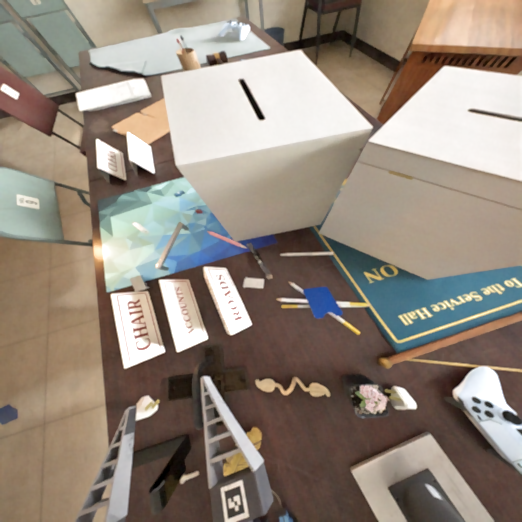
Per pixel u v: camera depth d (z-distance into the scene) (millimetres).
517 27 860
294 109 245
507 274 419
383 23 1986
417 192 237
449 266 338
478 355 362
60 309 1211
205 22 2012
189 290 446
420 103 234
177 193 573
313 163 259
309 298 407
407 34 1847
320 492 301
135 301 419
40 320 1190
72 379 1038
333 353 380
